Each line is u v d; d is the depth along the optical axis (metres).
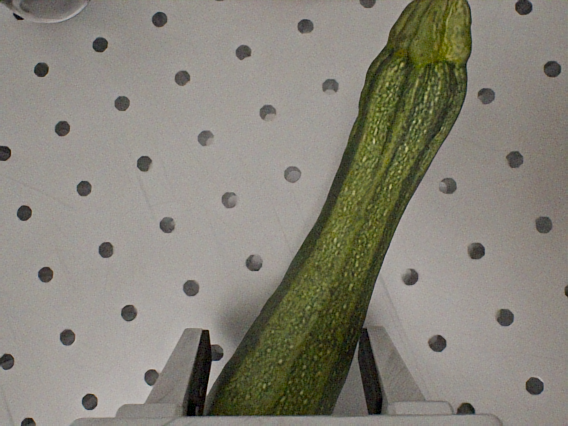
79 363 0.171
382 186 0.141
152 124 0.175
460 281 0.163
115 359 0.170
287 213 0.169
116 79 0.177
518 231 0.163
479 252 0.169
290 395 0.130
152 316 0.170
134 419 0.089
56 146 0.177
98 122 0.176
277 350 0.133
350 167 0.146
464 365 0.161
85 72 0.178
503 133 0.165
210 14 0.176
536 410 0.159
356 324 0.140
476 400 0.160
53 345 0.172
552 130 0.164
